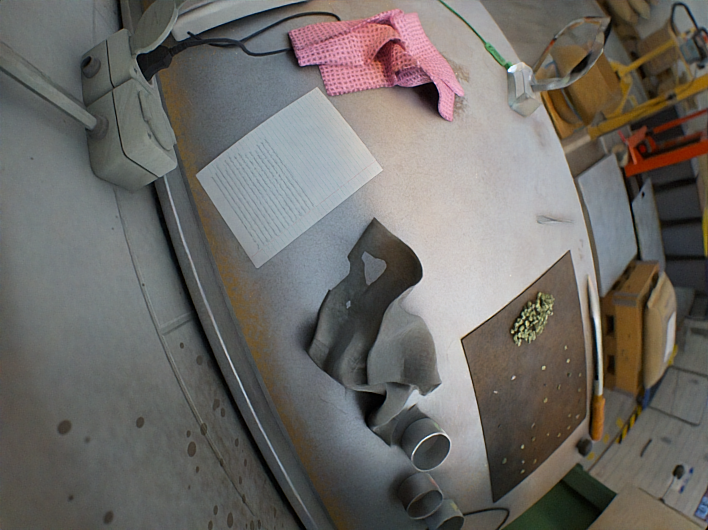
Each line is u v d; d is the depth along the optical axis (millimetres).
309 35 349
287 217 355
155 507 110
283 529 238
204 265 322
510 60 366
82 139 177
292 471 302
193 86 363
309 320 352
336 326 347
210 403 245
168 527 108
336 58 342
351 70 359
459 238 355
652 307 761
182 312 272
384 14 318
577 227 355
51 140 137
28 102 115
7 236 89
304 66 363
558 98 1129
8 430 57
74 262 138
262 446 277
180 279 299
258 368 349
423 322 334
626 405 1158
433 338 350
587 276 352
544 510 348
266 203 356
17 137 104
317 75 363
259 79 363
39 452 66
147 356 181
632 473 713
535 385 343
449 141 359
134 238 226
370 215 356
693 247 749
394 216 356
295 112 360
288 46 365
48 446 72
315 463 344
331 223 356
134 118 184
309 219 355
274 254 354
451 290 352
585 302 350
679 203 867
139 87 195
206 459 188
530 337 338
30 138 116
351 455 344
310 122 359
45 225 120
